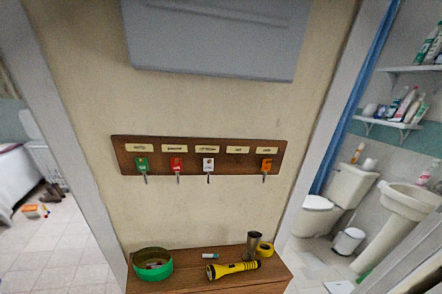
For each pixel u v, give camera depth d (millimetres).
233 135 401
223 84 340
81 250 1992
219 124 382
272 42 261
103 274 1774
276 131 412
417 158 1594
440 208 906
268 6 238
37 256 1887
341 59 341
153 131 368
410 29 1529
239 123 388
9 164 2366
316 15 303
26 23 249
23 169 2592
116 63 297
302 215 2149
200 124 375
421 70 1371
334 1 297
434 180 1512
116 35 277
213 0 226
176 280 499
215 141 391
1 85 2304
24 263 1809
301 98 379
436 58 1360
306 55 335
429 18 1420
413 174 1634
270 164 434
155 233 537
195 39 245
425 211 1298
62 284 1661
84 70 295
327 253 2230
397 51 1626
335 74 356
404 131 1654
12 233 2119
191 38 244
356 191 1961
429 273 1139
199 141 385
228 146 403
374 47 1739
